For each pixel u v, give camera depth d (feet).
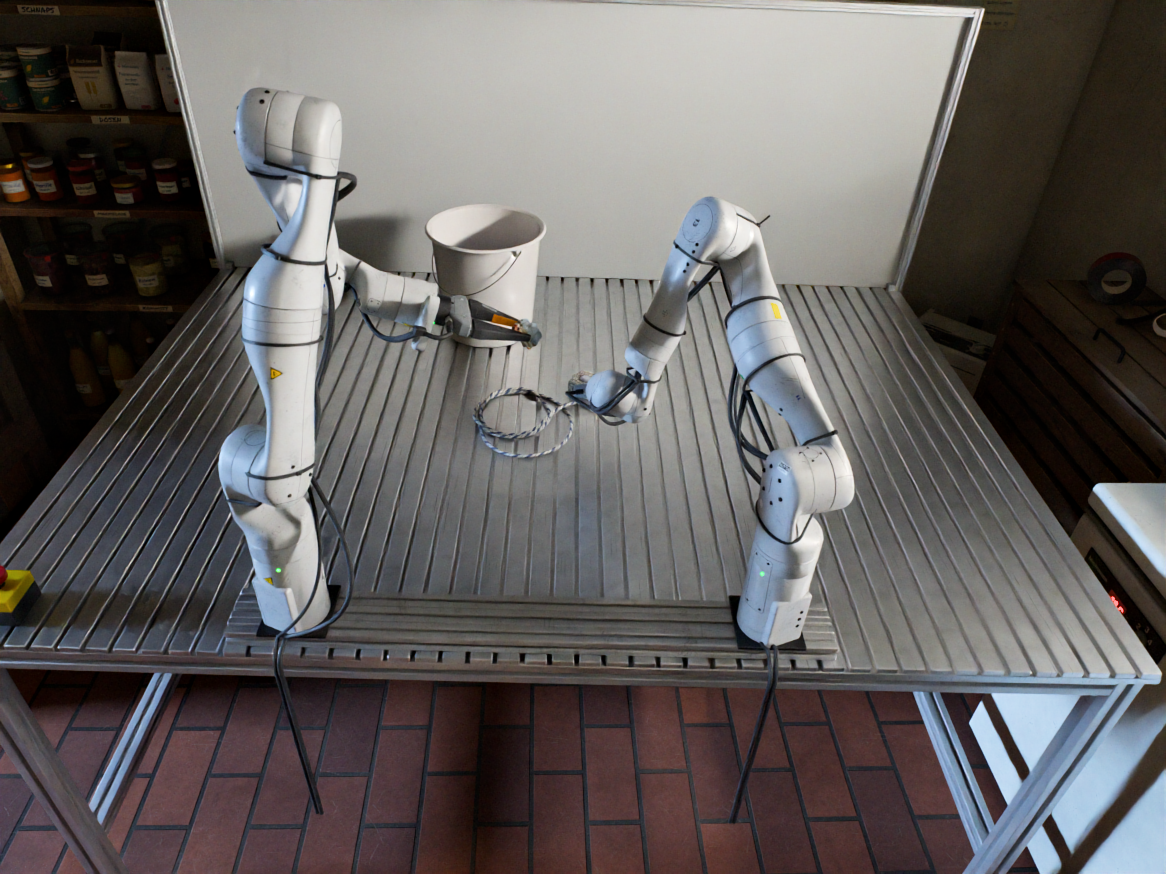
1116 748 5.111
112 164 8.941
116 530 4.659
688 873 5.945
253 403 5.711
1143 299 7.486
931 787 6.549
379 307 4.051
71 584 4.374
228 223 7.183
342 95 6.539
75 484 4.964
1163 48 7.635
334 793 6.344
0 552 4.489
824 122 6.648
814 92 6.510
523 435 5.482
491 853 6.015
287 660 4.042
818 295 7.361
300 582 3.808
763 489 3.622
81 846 5.288
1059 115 8.952
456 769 6.543
